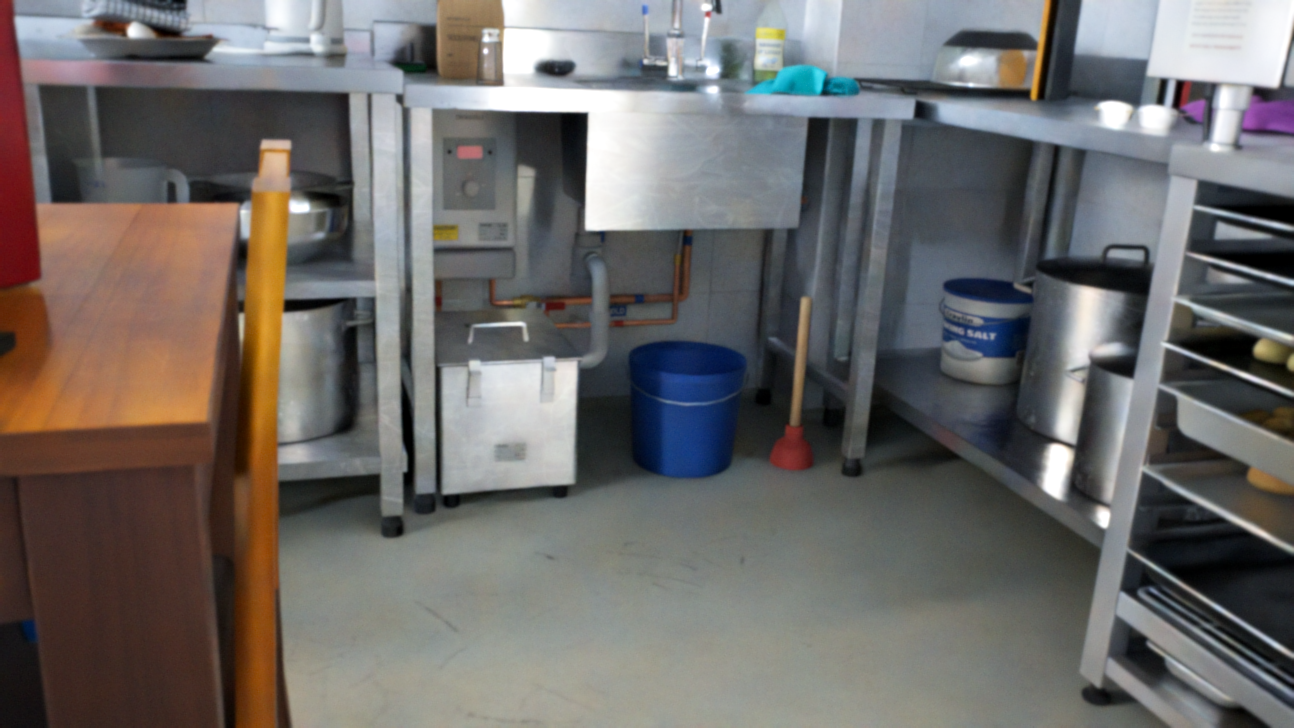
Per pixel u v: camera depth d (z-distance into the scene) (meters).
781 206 2.324
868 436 2.848
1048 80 2.323
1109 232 2.726
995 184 2.924
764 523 2.322
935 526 2.349
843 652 1.857
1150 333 1.587
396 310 2.046
